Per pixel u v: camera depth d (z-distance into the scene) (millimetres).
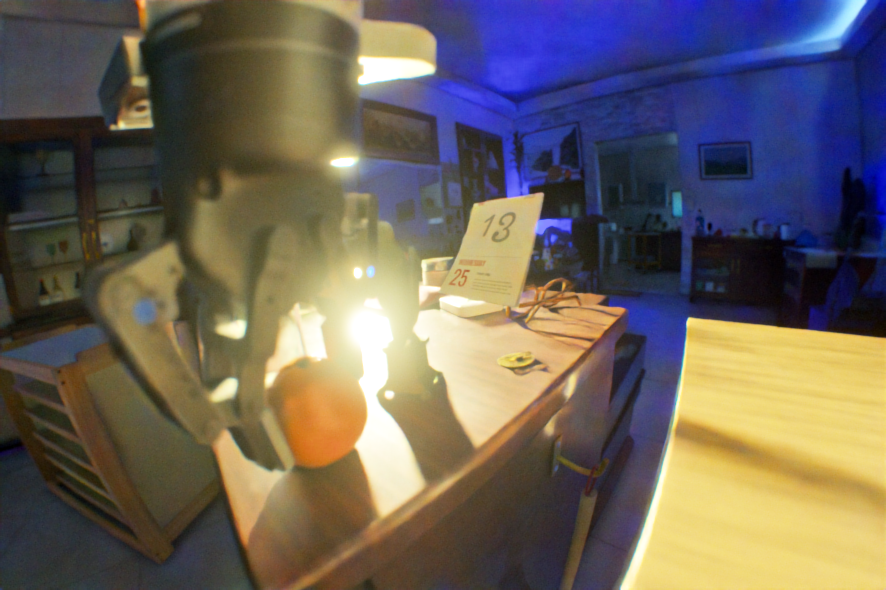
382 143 2975
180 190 63
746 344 211
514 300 285
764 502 75
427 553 141
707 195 2976
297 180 101
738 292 2636
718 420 131
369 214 155
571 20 2253
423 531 115
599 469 223
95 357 550
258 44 54
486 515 181
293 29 57
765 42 1849
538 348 269
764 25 1628
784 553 54
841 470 70
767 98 2143
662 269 5525
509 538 215
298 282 111
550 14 2191
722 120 2597
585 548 696
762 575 51
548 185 4451
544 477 247
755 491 81
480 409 181
